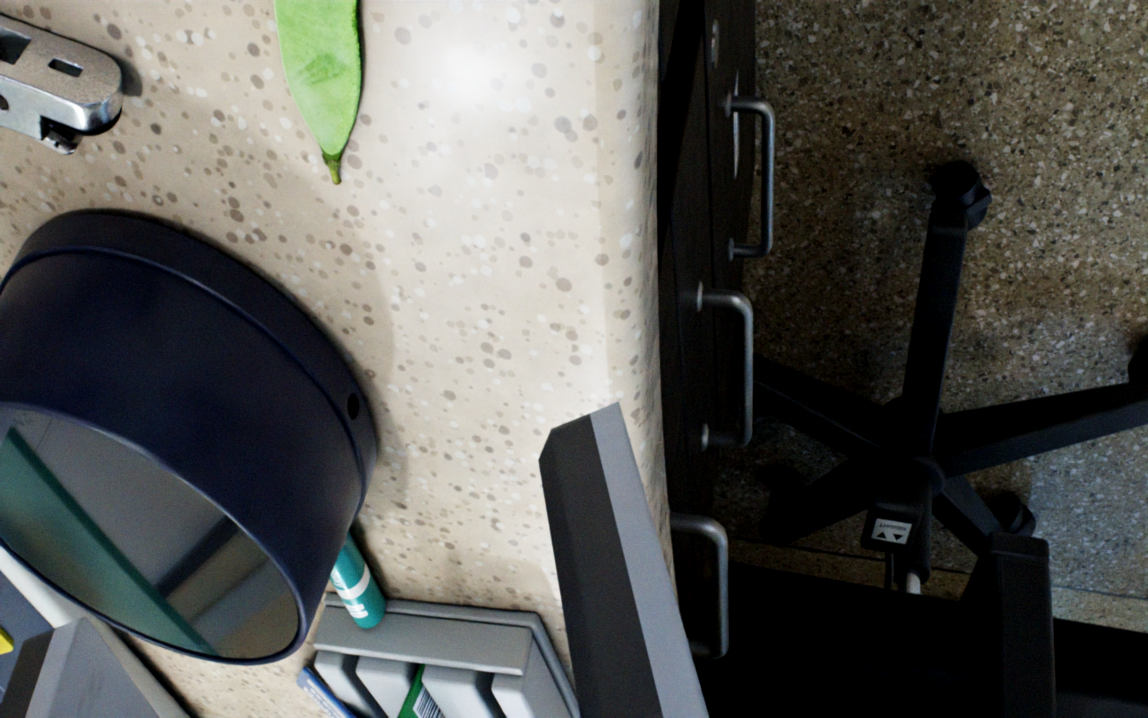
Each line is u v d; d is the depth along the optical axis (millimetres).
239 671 529
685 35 600
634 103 229
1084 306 1234
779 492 1583
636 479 88
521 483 339
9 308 282
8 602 467
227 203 276
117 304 273
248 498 276
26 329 272
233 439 275
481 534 369
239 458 275
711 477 846
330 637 418
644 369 297
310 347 298
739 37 824
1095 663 910
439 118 239
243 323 285
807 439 1540
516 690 389
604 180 241
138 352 268
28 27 244
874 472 1354
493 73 226
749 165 1015
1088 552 1572
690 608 757
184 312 277
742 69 869
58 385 260
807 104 1133
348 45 225
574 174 242
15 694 94
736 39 800
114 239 281
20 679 95
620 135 233
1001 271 1229
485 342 293
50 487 291
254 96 247
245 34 234
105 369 264
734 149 841
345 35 223
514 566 379
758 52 1102
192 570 306
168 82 250
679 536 656
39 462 281
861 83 1098
